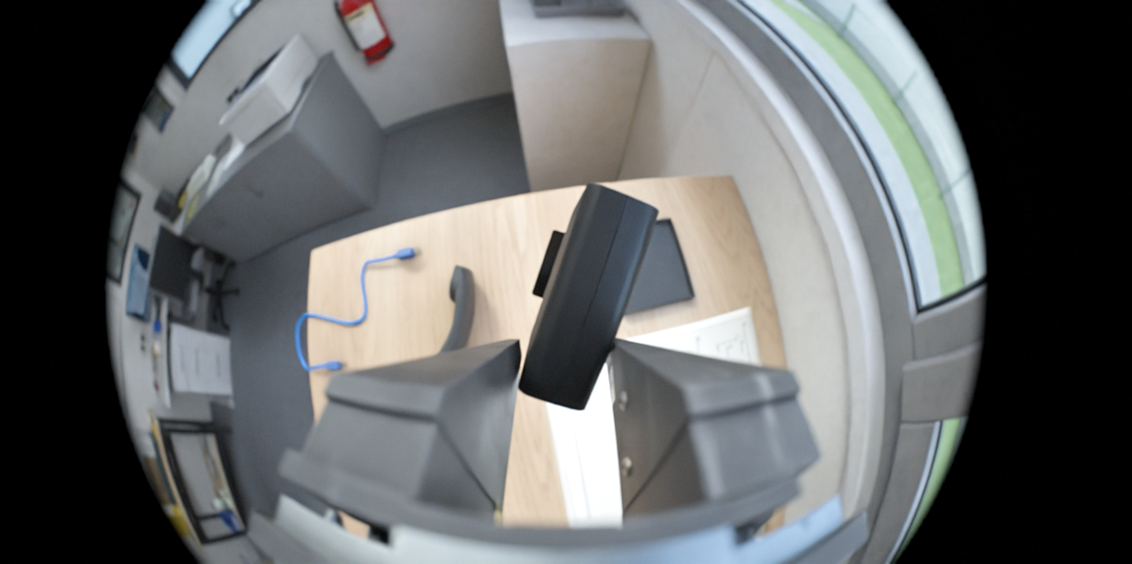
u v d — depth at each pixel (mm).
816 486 215
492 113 1504
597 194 102
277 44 575
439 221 401
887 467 97
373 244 399
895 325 135
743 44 260
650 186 400
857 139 159
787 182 283
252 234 1125
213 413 1111
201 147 710
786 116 221
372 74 1071
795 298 308
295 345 1233
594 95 671
